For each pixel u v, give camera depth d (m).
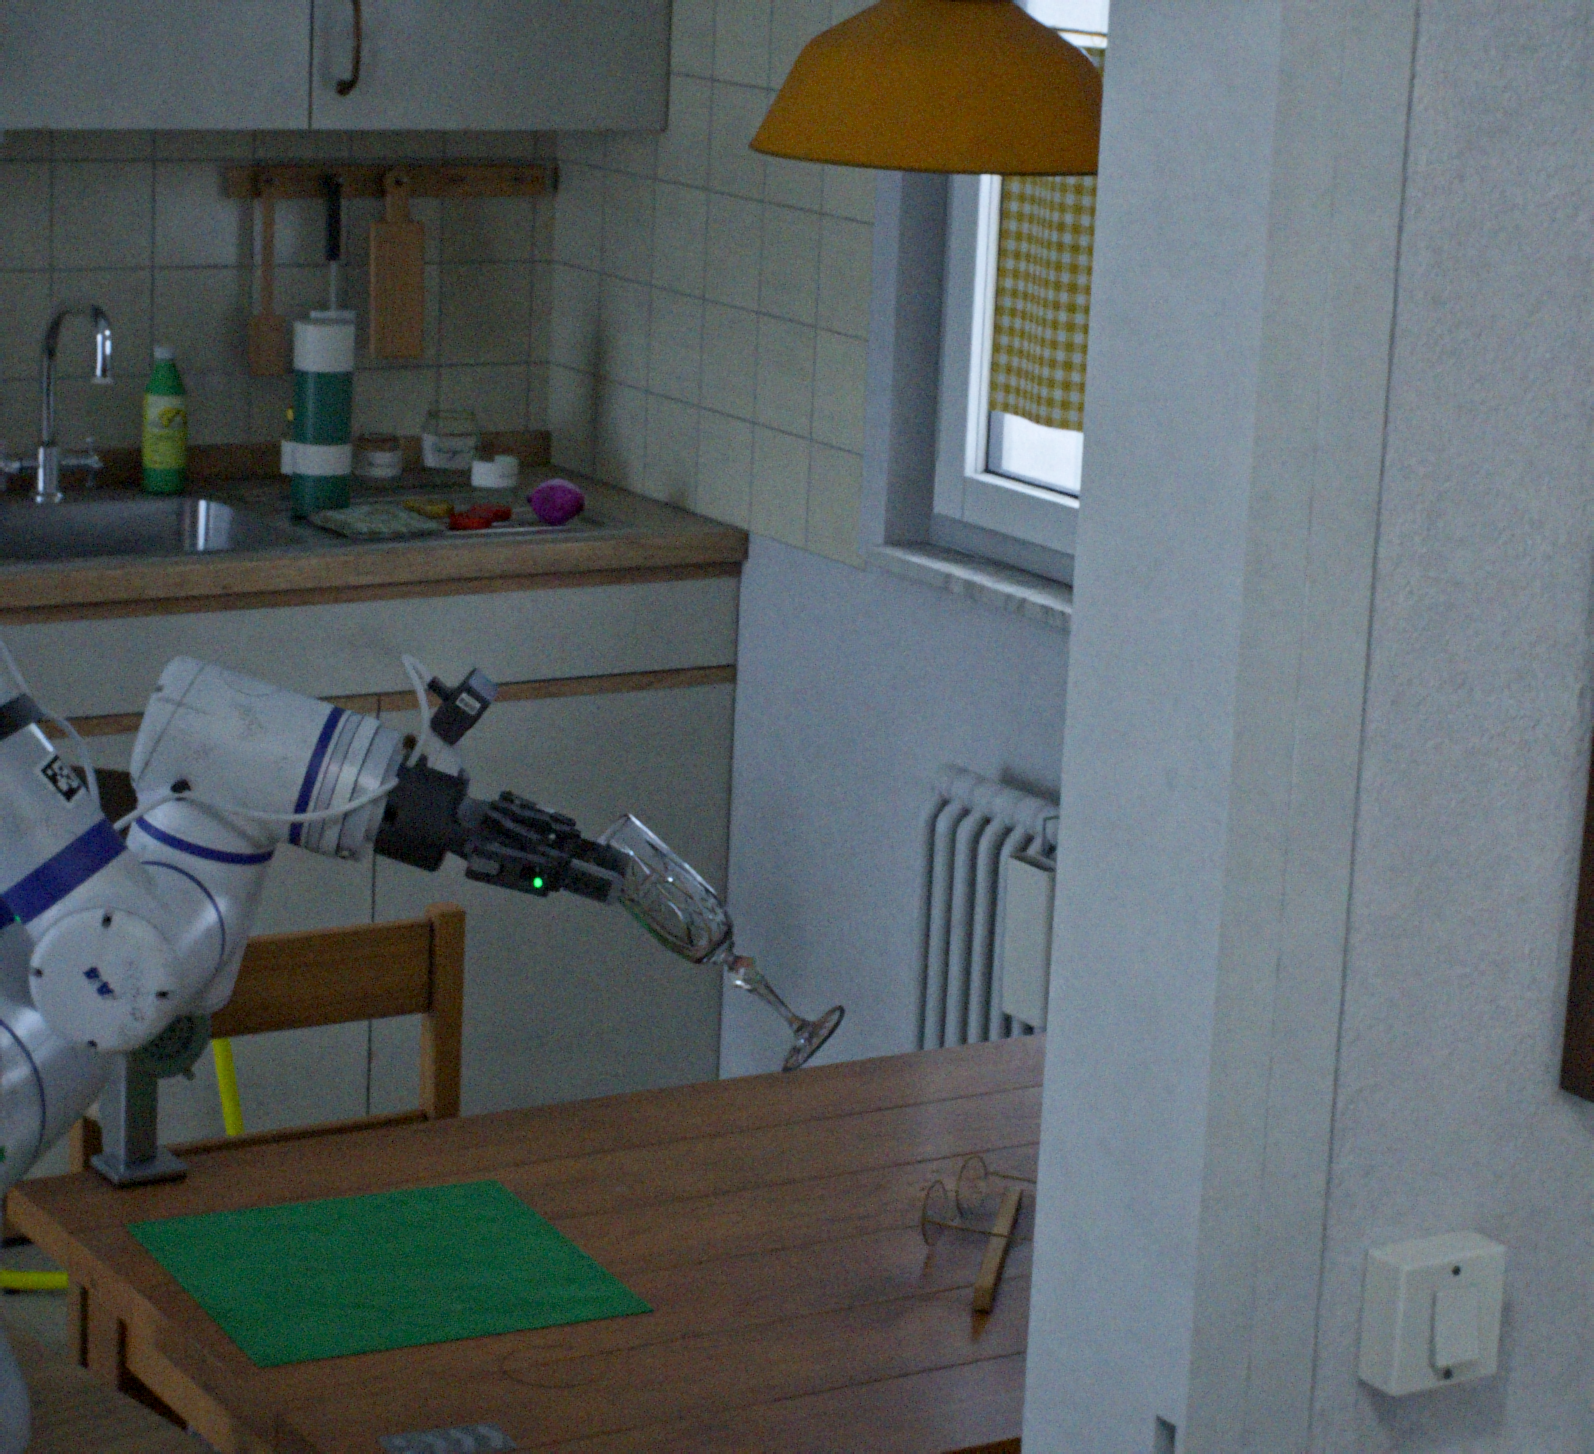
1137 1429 2.125
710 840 5.636
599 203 5.846
